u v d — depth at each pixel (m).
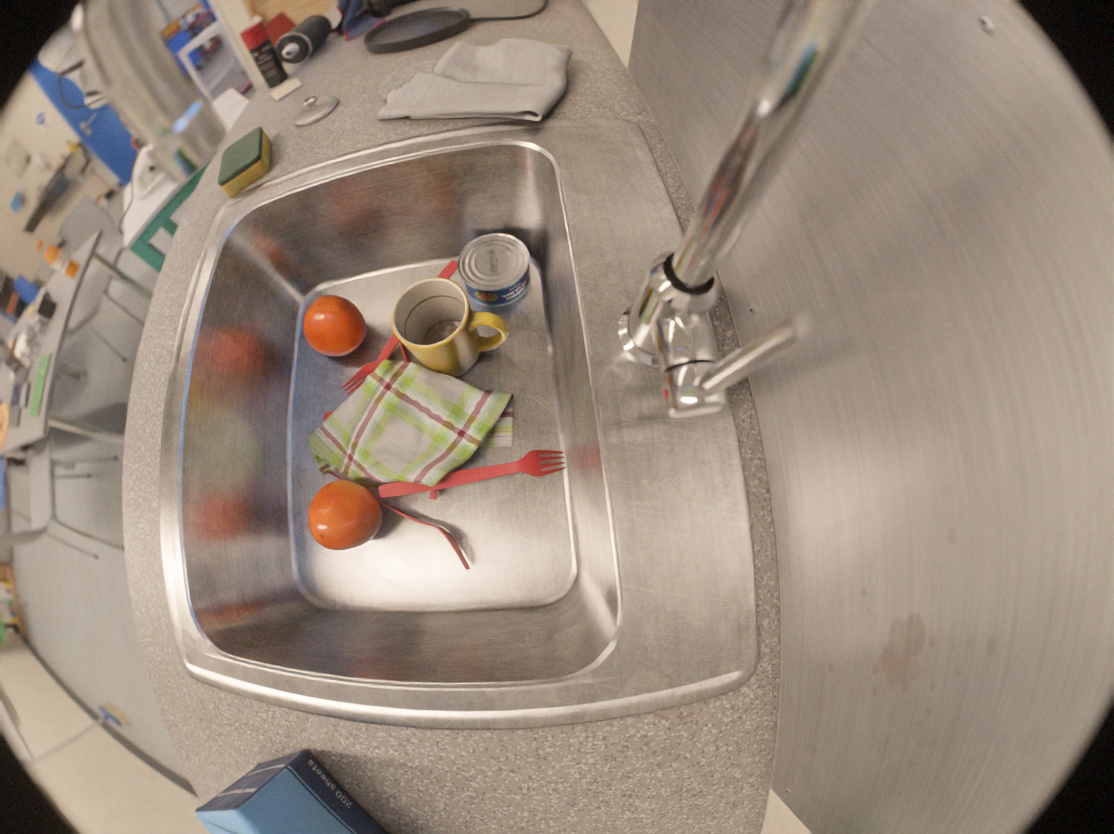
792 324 0.109
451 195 0.381
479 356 0.454
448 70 0.326
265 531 0.360
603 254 0.290
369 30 0.419
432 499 0.418
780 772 0.188
